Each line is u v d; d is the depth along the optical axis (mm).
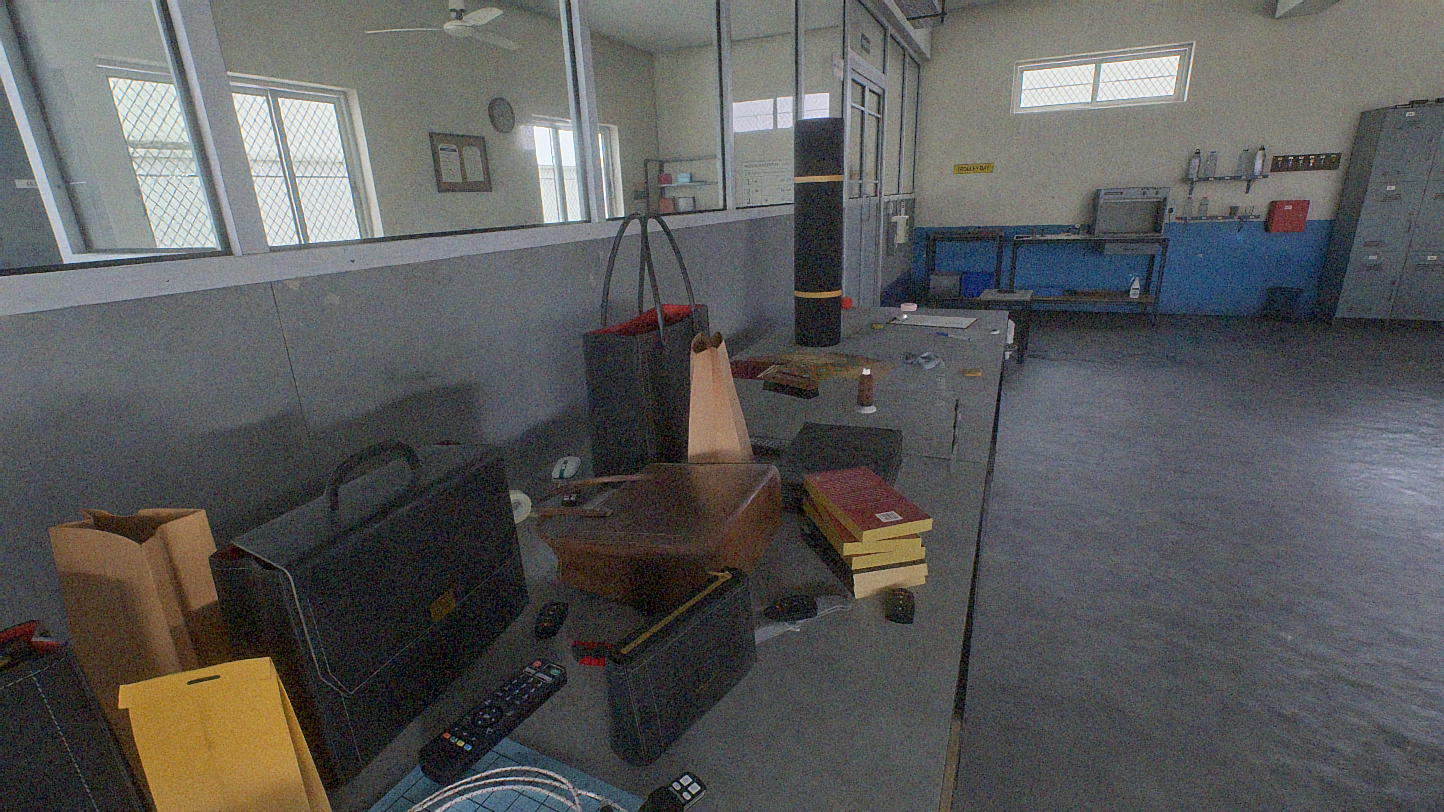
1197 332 5780
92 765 477
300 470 1151
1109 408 3957
